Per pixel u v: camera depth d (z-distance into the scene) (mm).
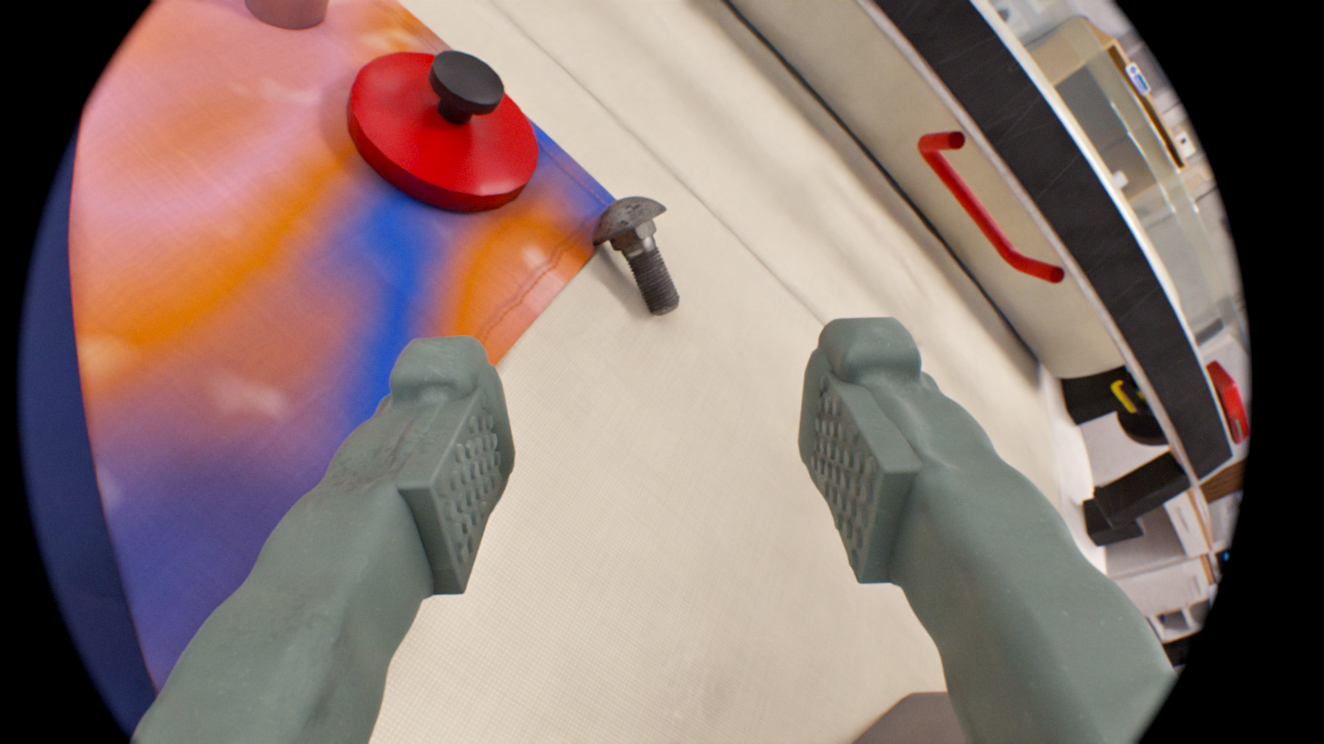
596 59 274
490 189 177
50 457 92
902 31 271
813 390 96
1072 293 433
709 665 167
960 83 277
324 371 136
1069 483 453
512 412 164
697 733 155
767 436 228
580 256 206
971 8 256
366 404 139
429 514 72
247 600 54
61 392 98
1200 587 2259
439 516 73
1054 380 555
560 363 182
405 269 161
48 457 92
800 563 208
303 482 123
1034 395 480
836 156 417
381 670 61
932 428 77
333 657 51
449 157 171
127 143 125
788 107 403
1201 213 2375
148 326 115
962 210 438
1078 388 542
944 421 78
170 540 103
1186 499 2014
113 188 119
